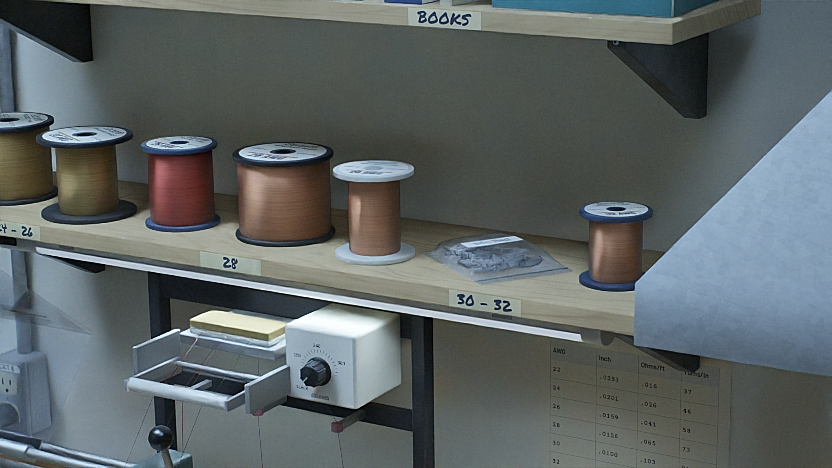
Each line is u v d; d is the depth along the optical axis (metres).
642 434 1.862
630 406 1.862
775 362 1.334
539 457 1.933
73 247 1.912
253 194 1.807
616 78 1.790
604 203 1.676
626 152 1.803
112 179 1.935
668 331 1.374
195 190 1.870
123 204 1.975
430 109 1.910
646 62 1.603
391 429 2.031
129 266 1.883
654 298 1.374
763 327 1.333
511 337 1.921
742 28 1.711
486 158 1.888
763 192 1.358
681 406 1.831
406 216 1.956
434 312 1.695
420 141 1.925
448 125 1.903
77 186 1.918
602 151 1.816
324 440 2.084
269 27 1.994
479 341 1.944
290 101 2.001
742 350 1.345
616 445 1.881
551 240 1.821
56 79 2.173
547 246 1.799
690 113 1.719
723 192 1.758
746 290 1.337
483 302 1.644
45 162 2.018
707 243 1.364
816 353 1.316
